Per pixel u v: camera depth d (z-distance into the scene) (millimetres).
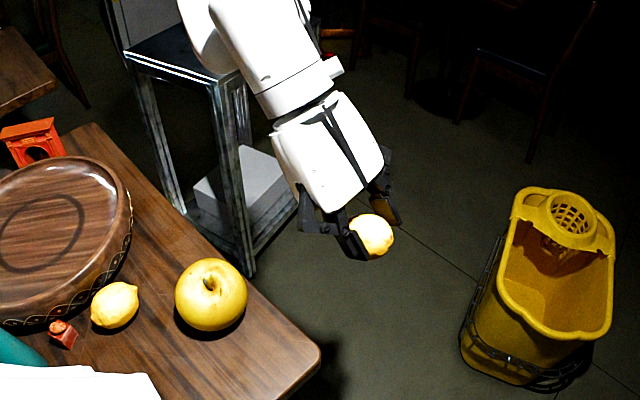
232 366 460
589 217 1049
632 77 2813
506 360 1019
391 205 459
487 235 1591
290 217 1626
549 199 1075
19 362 378
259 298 526
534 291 1386
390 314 1340
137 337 476
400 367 1208
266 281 1415
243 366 460
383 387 1163
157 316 499
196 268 467
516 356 1019
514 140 2053
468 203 1713
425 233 1590
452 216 1658
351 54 2401
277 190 1447
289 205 1480
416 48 2046
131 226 553
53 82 935
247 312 511
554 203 1097
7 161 1822
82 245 512
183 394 431
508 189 1785
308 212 405
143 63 949
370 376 1187
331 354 1235
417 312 1346
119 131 1998
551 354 948
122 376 391
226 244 1347
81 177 603
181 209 1401
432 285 1423
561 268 1268
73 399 319
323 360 1221
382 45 2770
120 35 2159
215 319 447
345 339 1273
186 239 589
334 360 1222
